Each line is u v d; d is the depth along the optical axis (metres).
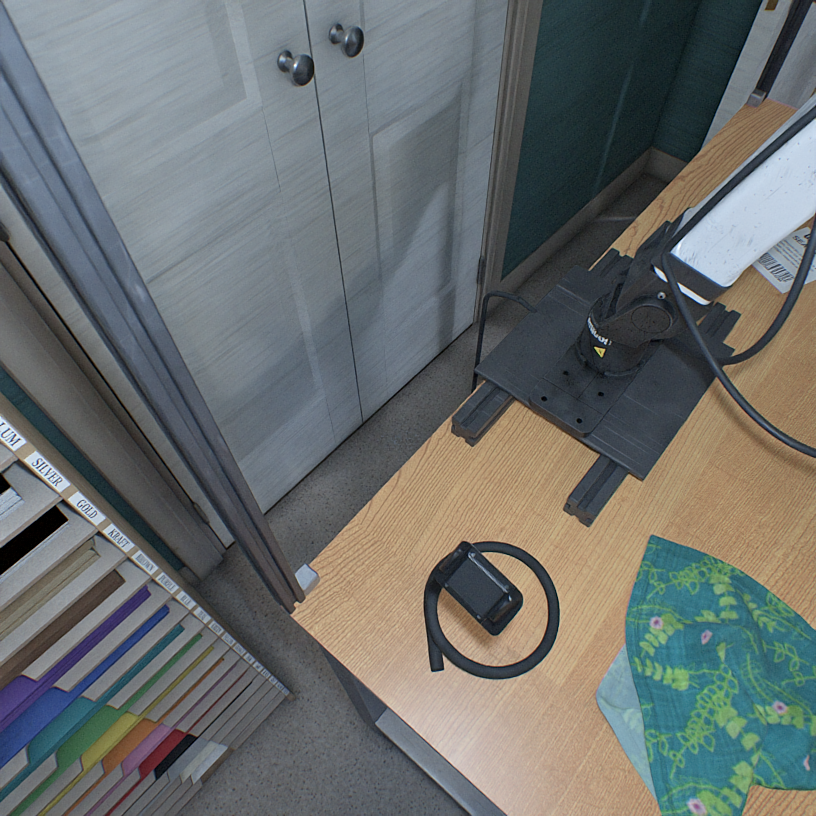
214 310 0.998
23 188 0.176
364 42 0.916
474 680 0.522
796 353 0.703
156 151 0.768
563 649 0.535
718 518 0.597
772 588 0.561
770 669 0.520
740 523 0.594
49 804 0.754
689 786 0.473
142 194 0.779
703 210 0.442
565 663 0.529
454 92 1.154
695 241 0.476
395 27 0.944
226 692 1.005
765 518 0.597
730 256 0.474
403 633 0.543
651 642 0.535
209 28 0.724
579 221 2.008
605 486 0.583
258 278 1.034
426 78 1.063
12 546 0.484
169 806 1.087
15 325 0.734
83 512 0.486
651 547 0.581
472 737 0.499
